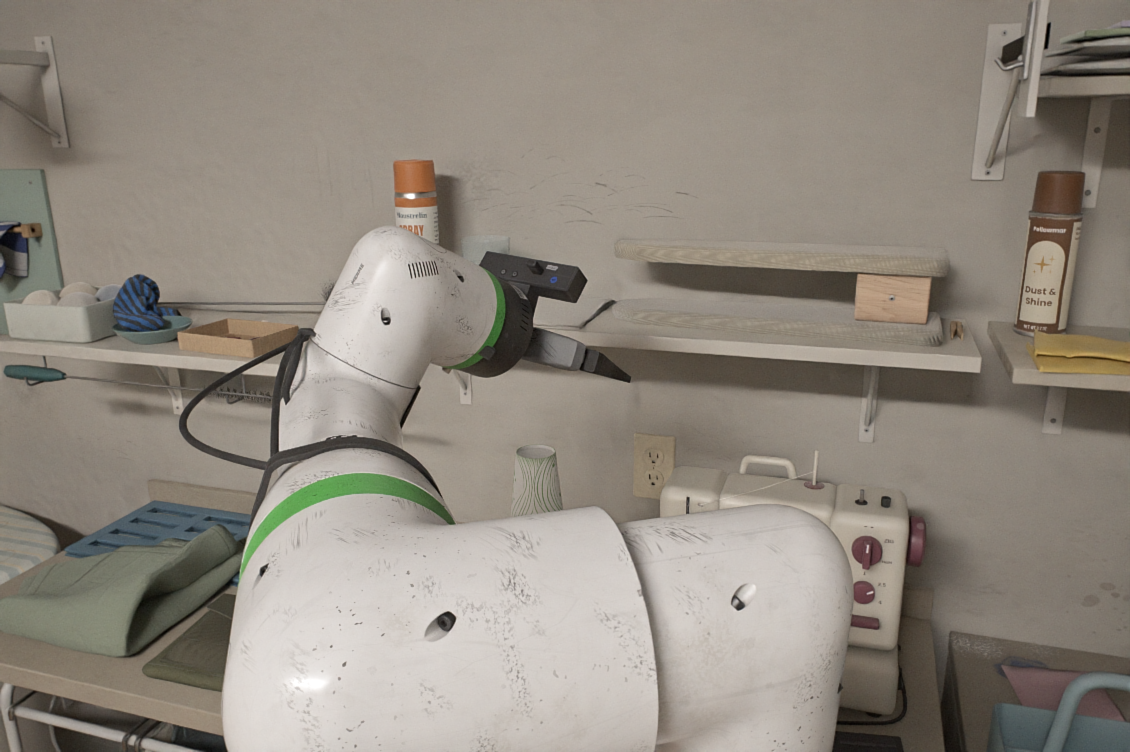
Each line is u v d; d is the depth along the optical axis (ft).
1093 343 3.560
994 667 4.314
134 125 5.398
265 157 5.169
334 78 4.895
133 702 4.099
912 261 3.682
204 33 5.075
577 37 4.418
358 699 1.118
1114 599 4.333
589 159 4.566
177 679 4.105
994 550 4.452
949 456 4.397
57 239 5.834
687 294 4.595
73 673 4.252
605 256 4.679
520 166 4.693
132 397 6.000
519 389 5.054
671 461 4.859
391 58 4.758
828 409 4.525
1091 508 4.253
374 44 4.767
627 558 1.276
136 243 5.637
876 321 3.845
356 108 4.902
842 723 3.818
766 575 1.329
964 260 4.134
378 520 1.374
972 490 4.406
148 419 6.008
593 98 4.475
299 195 5.166
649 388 4.802
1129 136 3.797
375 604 1.176
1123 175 3.842
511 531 1.315
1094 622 4.392
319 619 1.164
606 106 4.465
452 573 1.225
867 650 3.885
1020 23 3.799
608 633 1.211
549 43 4.470
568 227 4.701
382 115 4.864
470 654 1.163
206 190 5.360
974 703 4.054
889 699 3.792
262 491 1.732
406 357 2.498
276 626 1.177
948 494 4.449
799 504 3.855
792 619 1.311
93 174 5.597
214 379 5.735
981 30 3.864
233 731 1.154
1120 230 3.902
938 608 4.624
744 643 1.288
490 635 1.178
